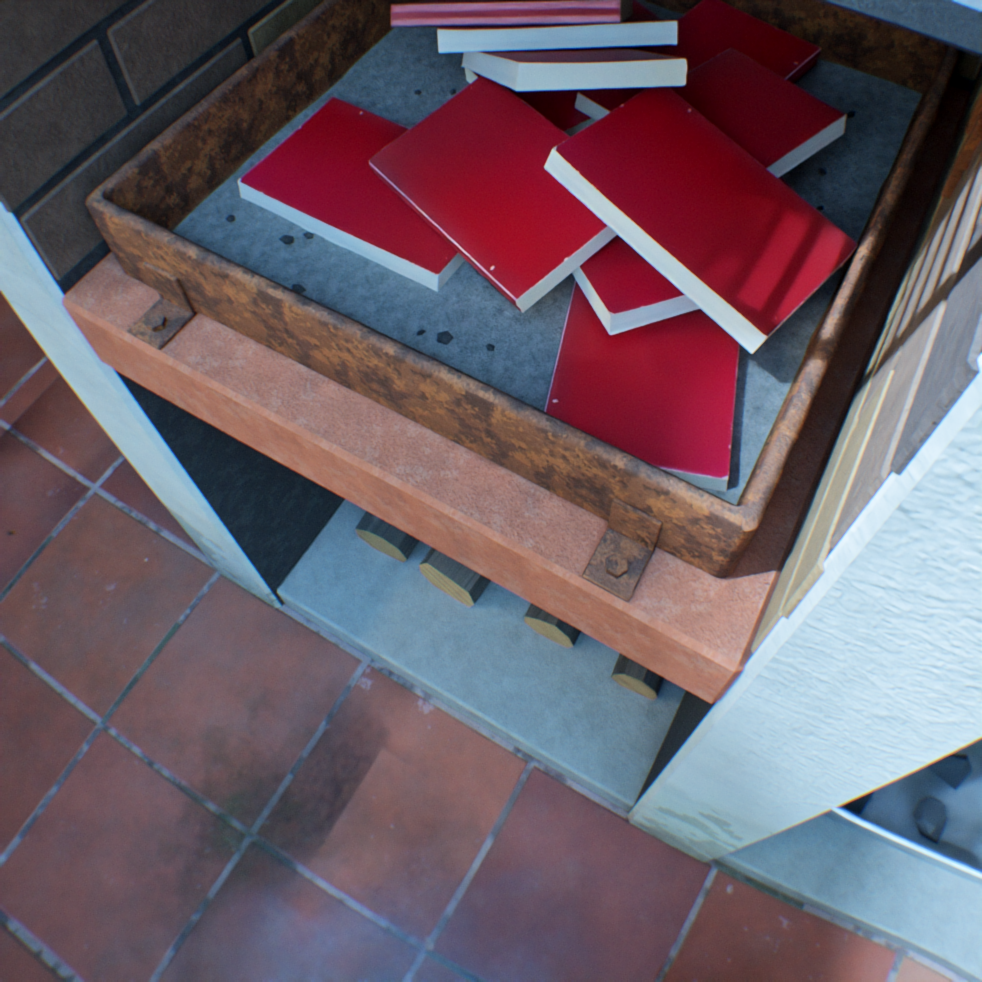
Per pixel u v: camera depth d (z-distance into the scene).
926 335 0.328
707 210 0.540
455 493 0.513
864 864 0.923
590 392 0.524
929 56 0.699
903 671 0.360
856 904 0.897
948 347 0.264
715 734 0.561
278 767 1.035
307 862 0.971
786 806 0.611
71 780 1.007
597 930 0.935
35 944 0.898
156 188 0.592
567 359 0.538
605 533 0.496
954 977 0.894
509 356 0.556
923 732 0.397
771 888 0.962
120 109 0.577
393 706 1.081
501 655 1.062
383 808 1.011
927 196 0.669
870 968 0.901
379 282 0.592
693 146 0.566
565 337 0.548
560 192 0.571
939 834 0.921
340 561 1.129
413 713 1.077
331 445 0.532
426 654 1.061
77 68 0.530
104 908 0.919
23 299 0.647
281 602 1.140
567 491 0.497
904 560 0.297
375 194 0.622
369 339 0.488
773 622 0.410
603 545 0.491
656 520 0.462
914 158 0.585
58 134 0.539
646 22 0.630
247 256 0.604
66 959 0.889
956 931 0.873
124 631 1.127
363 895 0.952
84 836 0.967
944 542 0.278
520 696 1.034
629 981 0.900
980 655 0.319
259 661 1.110
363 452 0.528
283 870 0.964
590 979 0.902
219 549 1.024
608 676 1.049
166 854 0.964
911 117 0.705
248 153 0.662
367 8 0.720
